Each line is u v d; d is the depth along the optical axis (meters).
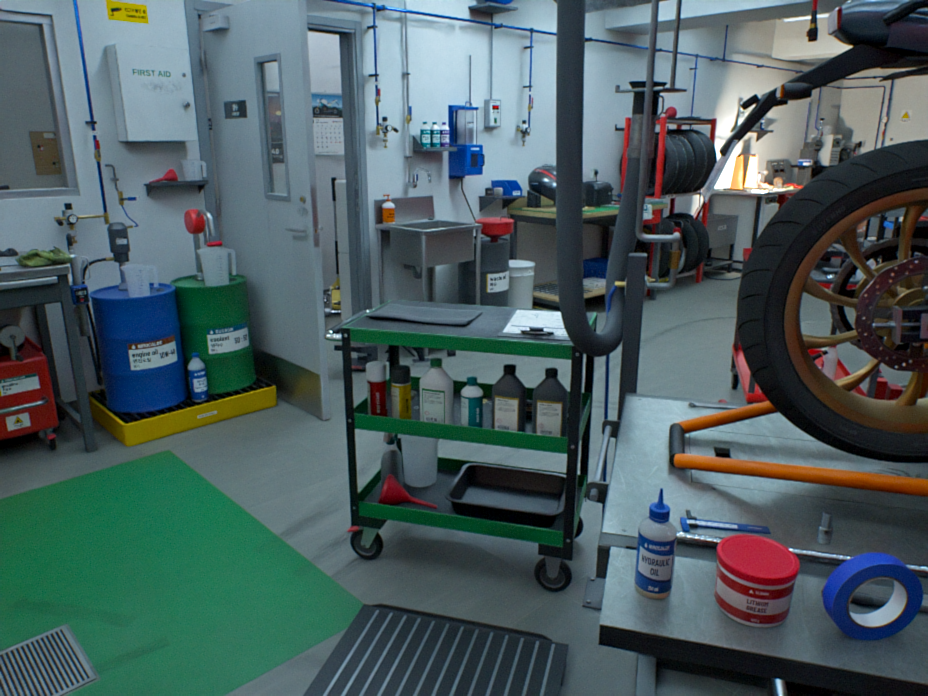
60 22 3.359
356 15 4.439
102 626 2.132
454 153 5.148
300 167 3.356
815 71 1.237
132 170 3.720
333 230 6.462
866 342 1.308
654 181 6.870
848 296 1.435
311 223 3.384
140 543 2.570
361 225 4.798
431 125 5.037
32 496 2.909
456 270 5.509
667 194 6.545
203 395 3.626
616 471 1.440
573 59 1.655
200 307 3.600
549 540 2.202
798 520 1.255
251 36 3.446
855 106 9.915
